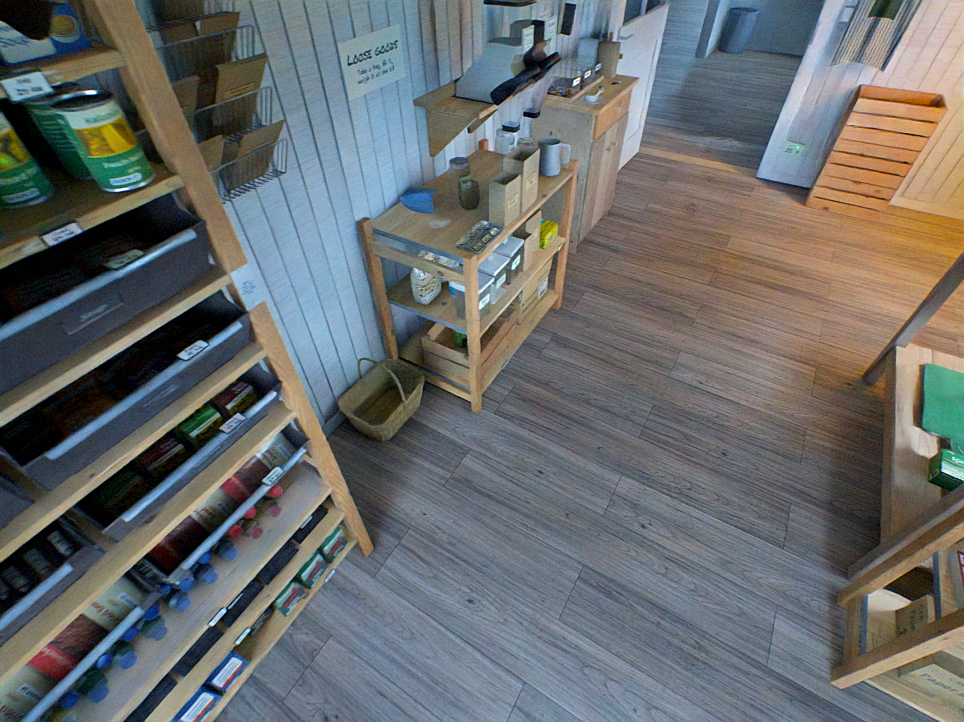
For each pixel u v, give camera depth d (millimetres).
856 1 2935
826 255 3033
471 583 1668
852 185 3241
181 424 991
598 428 2121
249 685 1467
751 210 3440
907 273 2889
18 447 789
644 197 3597
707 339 2510
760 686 1448
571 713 1408
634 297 2763
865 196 3243
